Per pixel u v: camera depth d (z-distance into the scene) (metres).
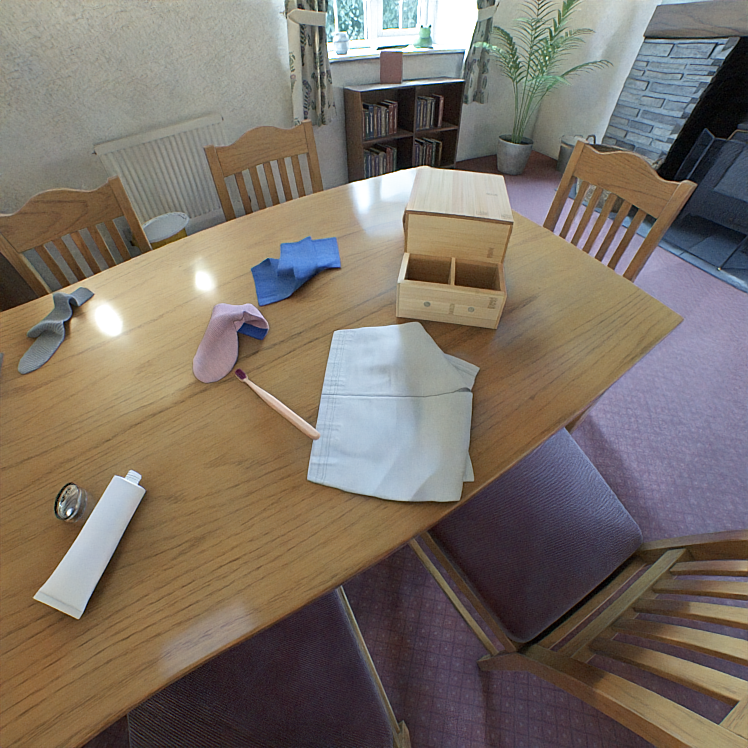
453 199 0.526
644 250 0.849
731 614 0.333
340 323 0.556
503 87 2.639
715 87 1.918
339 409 0.454
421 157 2.545
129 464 0.407
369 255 0.674
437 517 0.369
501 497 0.652
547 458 0.701
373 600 0.932
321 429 0.436
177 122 1.669
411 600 0.930
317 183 1.156
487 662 0.715
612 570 0.572
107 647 0.282
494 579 0.569
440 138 2.676
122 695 0.261
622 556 0.580
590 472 0.687
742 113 2.108
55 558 0.331
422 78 2.237
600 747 0.699
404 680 0.799
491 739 0.713
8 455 0.411
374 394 0.468
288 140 1.019
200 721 0.433
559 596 0.544
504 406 0.454
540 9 2.316
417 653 0.840
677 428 1.239
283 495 0.386
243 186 1.030
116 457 0.412
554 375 0.484
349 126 2.199
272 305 0.588
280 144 1.013
